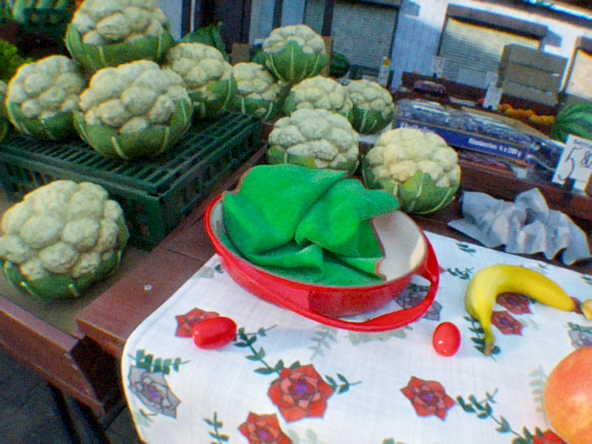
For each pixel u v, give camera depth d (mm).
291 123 600
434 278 362
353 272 397
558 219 586
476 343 331
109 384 405
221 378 264
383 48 6170
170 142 509
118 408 819
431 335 337
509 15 5287
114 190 473
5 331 406
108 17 460
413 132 559
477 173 681
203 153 553
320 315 294
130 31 481
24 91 471
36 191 409
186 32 2950
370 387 271
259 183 442
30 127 495
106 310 311
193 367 270
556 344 337
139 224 505
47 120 491
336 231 400
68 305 421
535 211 596
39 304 415
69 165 494
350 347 313
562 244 490
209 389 262
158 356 275
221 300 348
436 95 2066
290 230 402
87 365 346
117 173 487
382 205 434
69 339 327
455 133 687
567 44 5145
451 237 542
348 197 418
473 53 5726
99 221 407
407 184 536
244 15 2770
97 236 394
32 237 351
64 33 2619
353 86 903
